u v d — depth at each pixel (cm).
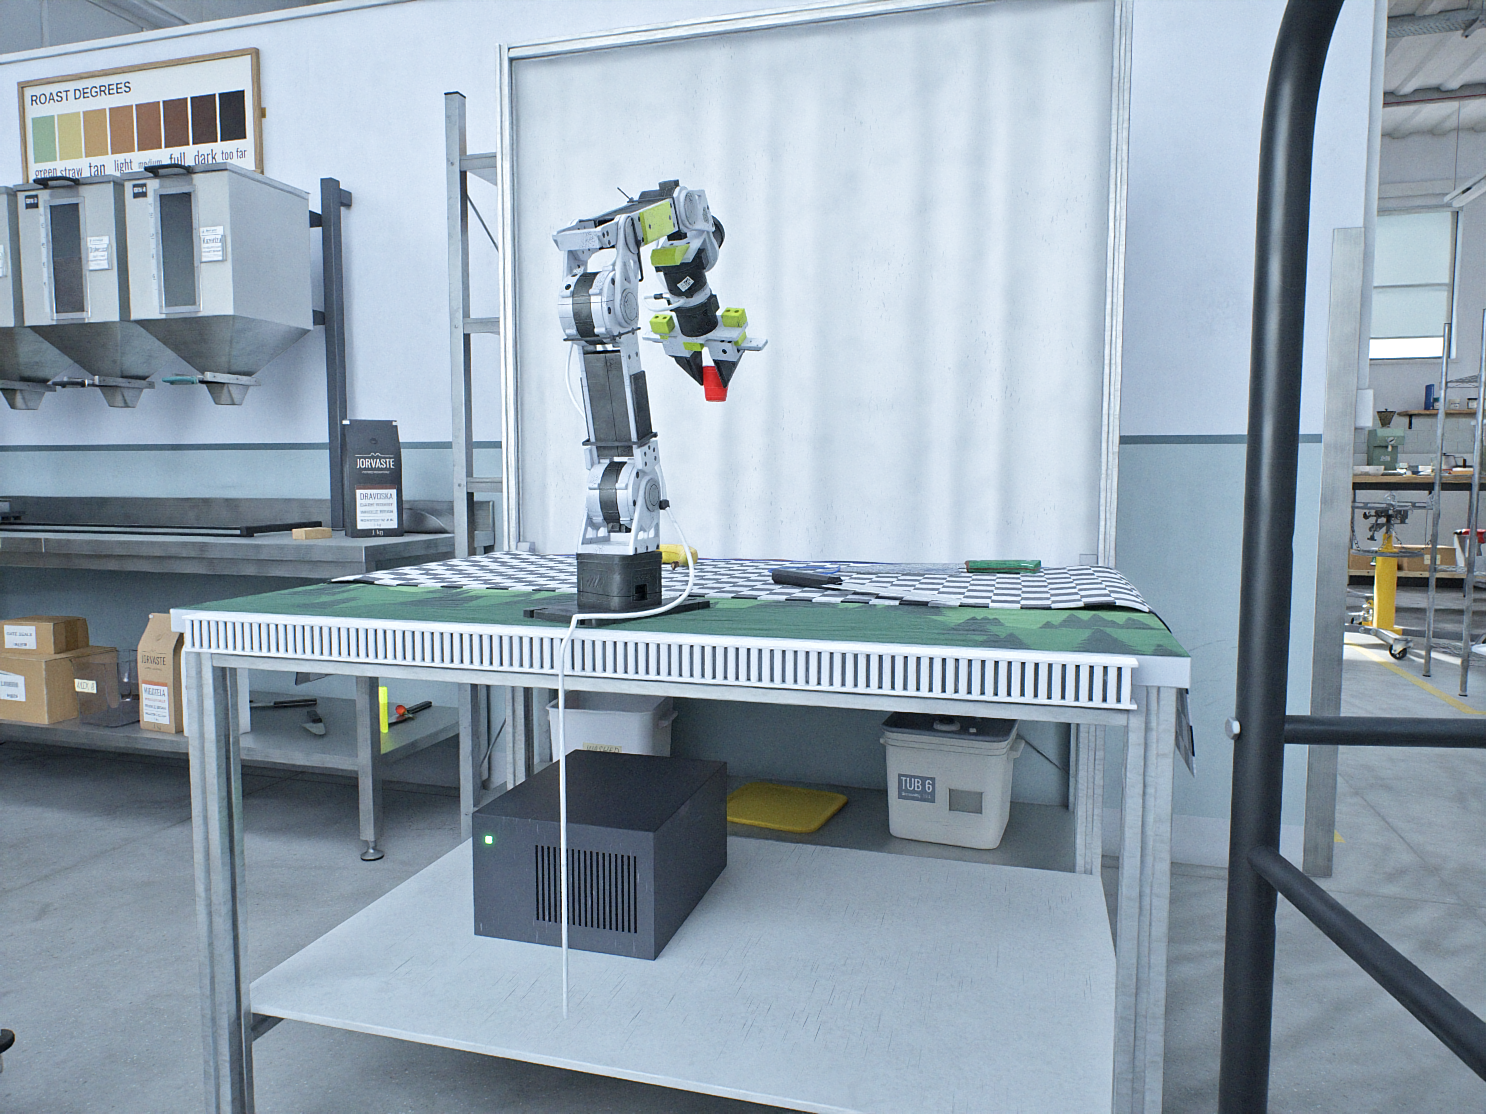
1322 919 55.4
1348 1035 172.4
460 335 242.9
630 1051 126.7
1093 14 176.6
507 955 151.7
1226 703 242.3
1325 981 190.6
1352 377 229.0
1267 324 62.4
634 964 149.0
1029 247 183.9
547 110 206.4
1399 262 873.5
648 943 149.9
